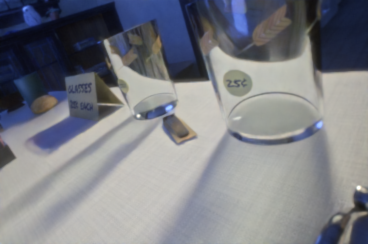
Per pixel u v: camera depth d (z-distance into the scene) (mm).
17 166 294
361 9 2755
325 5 2416
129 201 153
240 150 158
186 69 1854
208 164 157
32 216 181
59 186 207
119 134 262
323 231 81
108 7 2449
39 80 651
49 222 166
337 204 101
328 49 2047
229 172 143
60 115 465
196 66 2095
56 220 165
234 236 105
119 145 237
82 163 231
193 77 2187
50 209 180
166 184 155
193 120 224
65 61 2186
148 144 215
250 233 104
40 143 345
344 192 105
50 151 298
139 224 133
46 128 413
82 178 204
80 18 2263
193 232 115
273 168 133
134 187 164
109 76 2819
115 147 236
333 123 148
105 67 2536
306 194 111
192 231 116
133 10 2334
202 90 289
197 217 122
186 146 187
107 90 349
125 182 174
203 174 150
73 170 225
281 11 111
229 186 133
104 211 153
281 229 100
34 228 166
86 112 360
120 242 126
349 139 131
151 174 170
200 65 2034
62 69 2178
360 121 140
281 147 146
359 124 138
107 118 332
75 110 397
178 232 118
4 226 183
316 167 122
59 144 309
